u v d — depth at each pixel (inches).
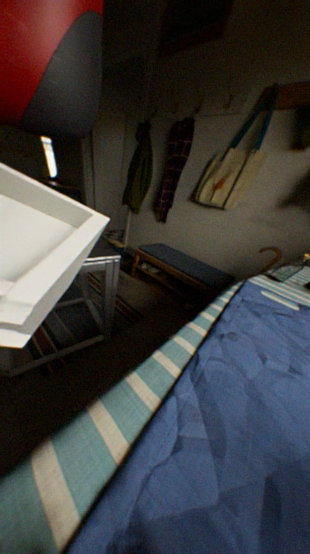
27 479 3.32
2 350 26.98
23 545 2.74
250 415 5.00
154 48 35.65
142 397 4.94
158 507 3.26
